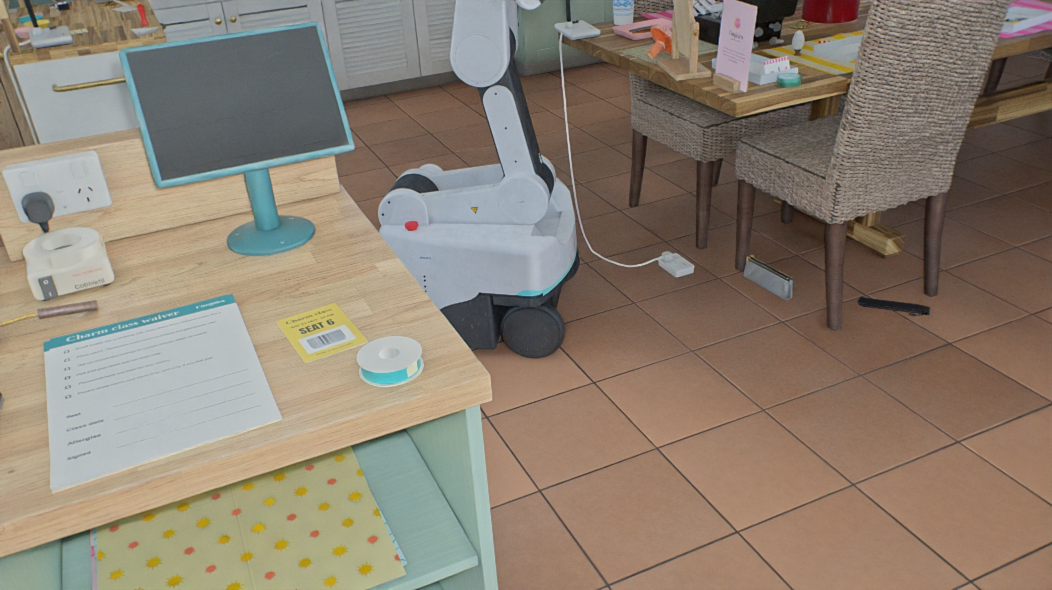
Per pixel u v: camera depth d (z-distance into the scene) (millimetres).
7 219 1221
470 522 1116
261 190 1236
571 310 2860
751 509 2033
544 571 1906
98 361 1001
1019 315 2686
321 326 1045
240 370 968
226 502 1226
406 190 2595
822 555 1903
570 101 4802
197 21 4747
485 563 1117
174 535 1176
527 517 2050
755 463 2169
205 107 1161
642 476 2151
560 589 1860
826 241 2588
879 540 1932
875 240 3059
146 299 1130
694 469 2162
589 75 5221
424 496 1221
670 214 3461
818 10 2868
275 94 1192
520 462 2224
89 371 984
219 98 1168
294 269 1181
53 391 953
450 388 925
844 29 2803
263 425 883
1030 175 3586
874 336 2630
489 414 2402
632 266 3070
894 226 3262
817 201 2547
